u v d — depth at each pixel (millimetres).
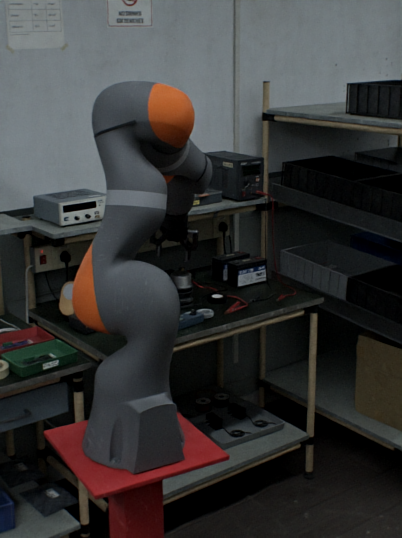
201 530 2886
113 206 1774
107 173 1794
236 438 3109
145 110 1755
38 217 2828
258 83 3418
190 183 2156
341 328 4087
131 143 1794
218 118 3328
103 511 3004
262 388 3725
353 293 3276
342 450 3425
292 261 3533
